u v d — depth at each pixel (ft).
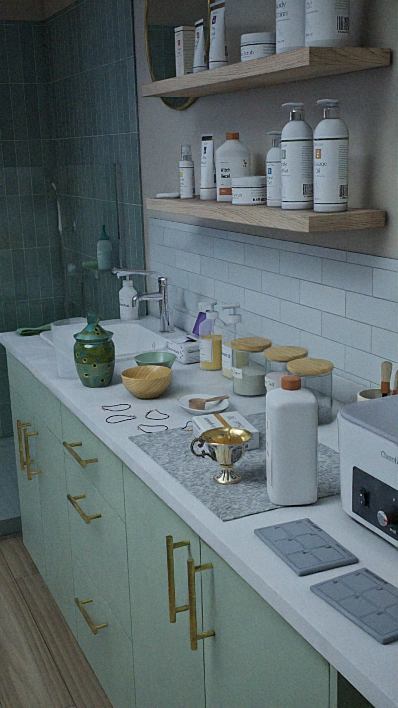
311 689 3.644
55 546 8.196
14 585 9.545
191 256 8.672
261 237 7.232
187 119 8.380
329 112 5.461
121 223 10.443
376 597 3.573
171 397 6.614
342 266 6.153
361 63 5.267
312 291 6.581
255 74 5.726
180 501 4.662
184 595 4.975
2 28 12.437
